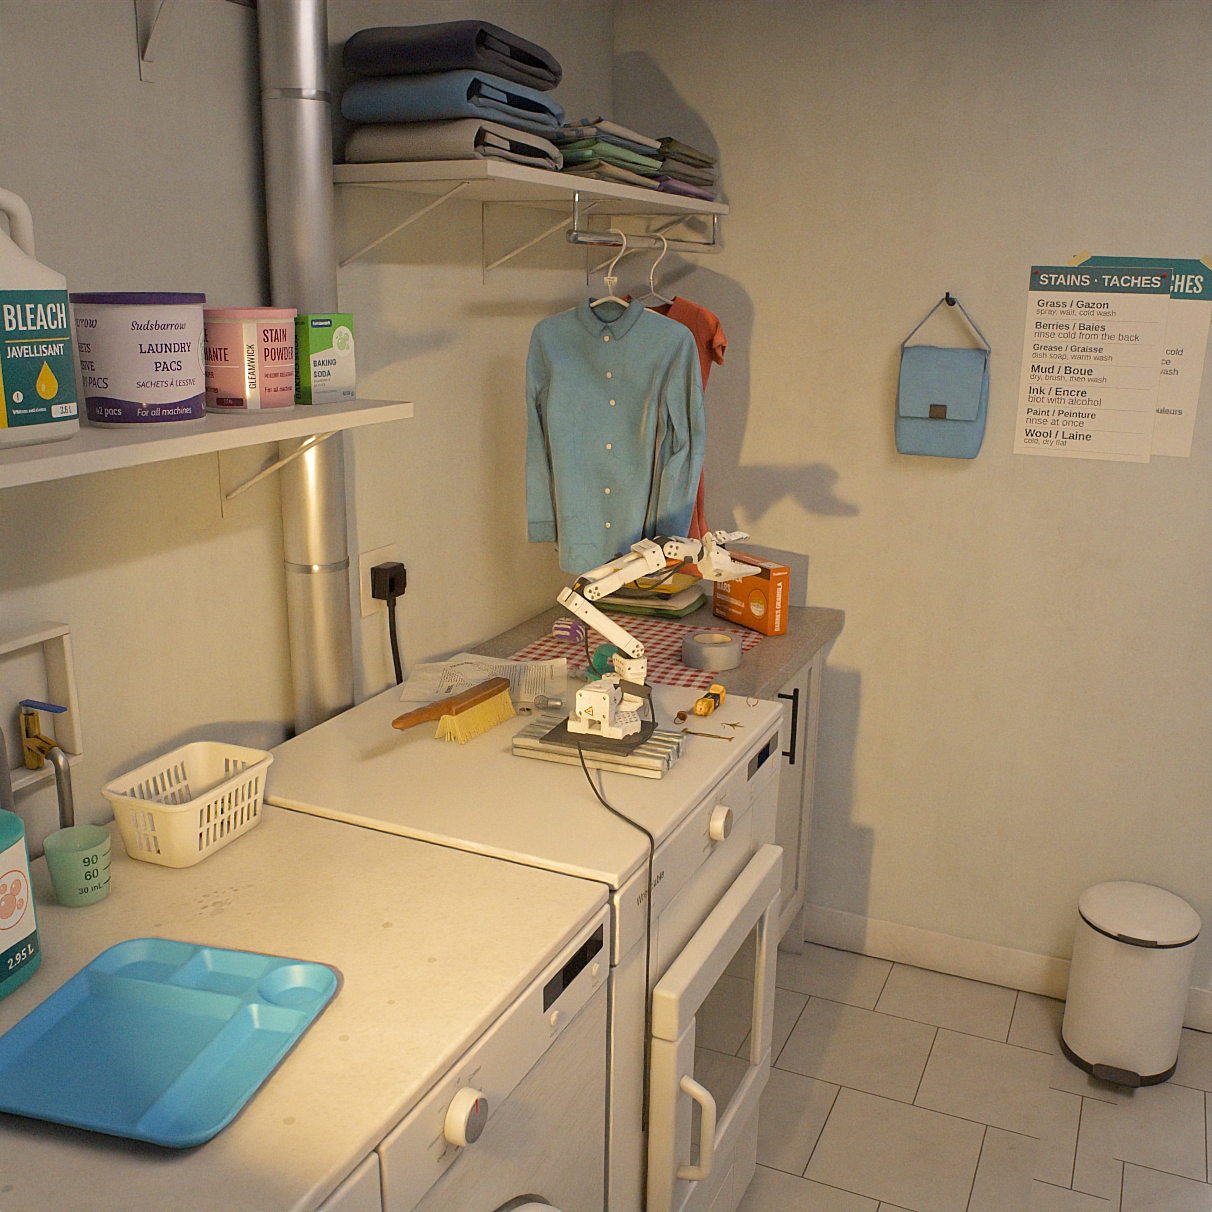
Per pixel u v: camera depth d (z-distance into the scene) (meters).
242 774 1.475
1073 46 2.404
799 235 2.721
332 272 1.806
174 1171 0.938
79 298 1.325
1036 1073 2.606
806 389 2.797
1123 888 2.619
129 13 1.523
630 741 1.748
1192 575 2.547
